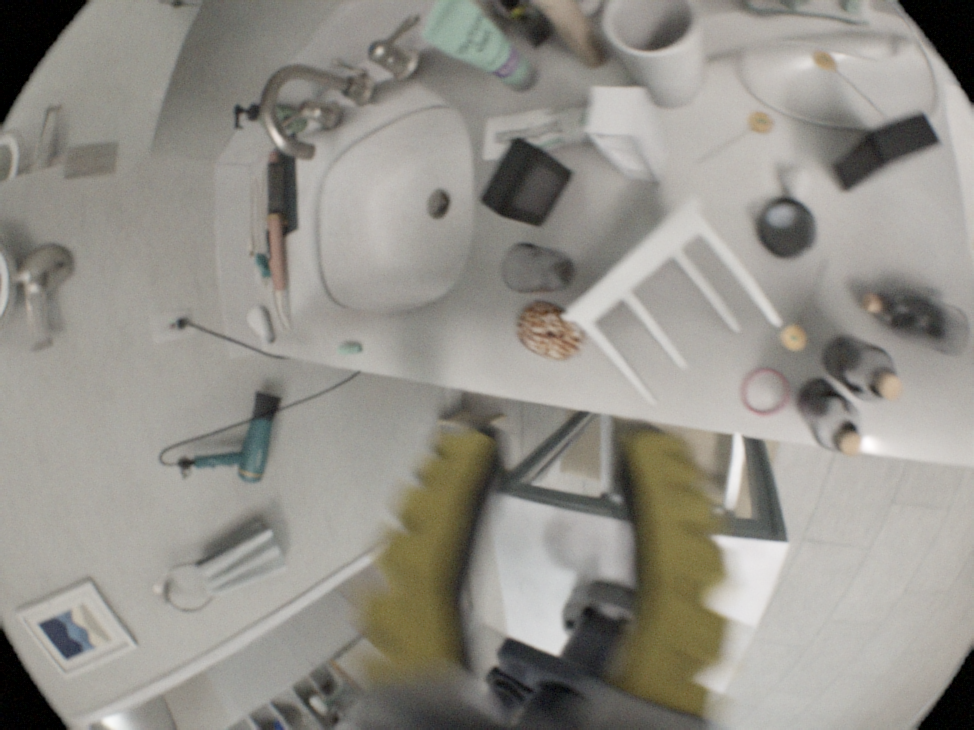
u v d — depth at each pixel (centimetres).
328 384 107.4
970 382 12.0
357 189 63.9
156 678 51.3
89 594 41.1
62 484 40.8
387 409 130.2
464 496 8.4
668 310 28.6
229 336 76.8
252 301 80.9
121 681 40.7
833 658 80.0
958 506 47.2
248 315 73.3
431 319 45.2
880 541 69.9
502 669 40.9
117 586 49.4
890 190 14.2
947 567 47.4
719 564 5.4
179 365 67.5
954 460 13.6
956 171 8.6
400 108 39.6
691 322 27.6
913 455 16.8
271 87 30.1
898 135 8.8
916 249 14.0
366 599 5.8
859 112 13.6
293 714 216.7
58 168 30.4
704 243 25.3
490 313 39.6
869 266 17.3
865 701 63.4
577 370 35.2
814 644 86.4
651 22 17.5
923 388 15.7
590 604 46.2
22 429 32.1
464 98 34.0
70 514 41.7
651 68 17.4
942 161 9.5
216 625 73.1
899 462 65.0
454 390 161.1
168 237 60.0
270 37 30.8
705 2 17.1
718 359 26.9
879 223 15.8
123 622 48.2
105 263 47.8
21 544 26.8
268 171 57.1
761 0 12.7
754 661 104.5
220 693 206.0
